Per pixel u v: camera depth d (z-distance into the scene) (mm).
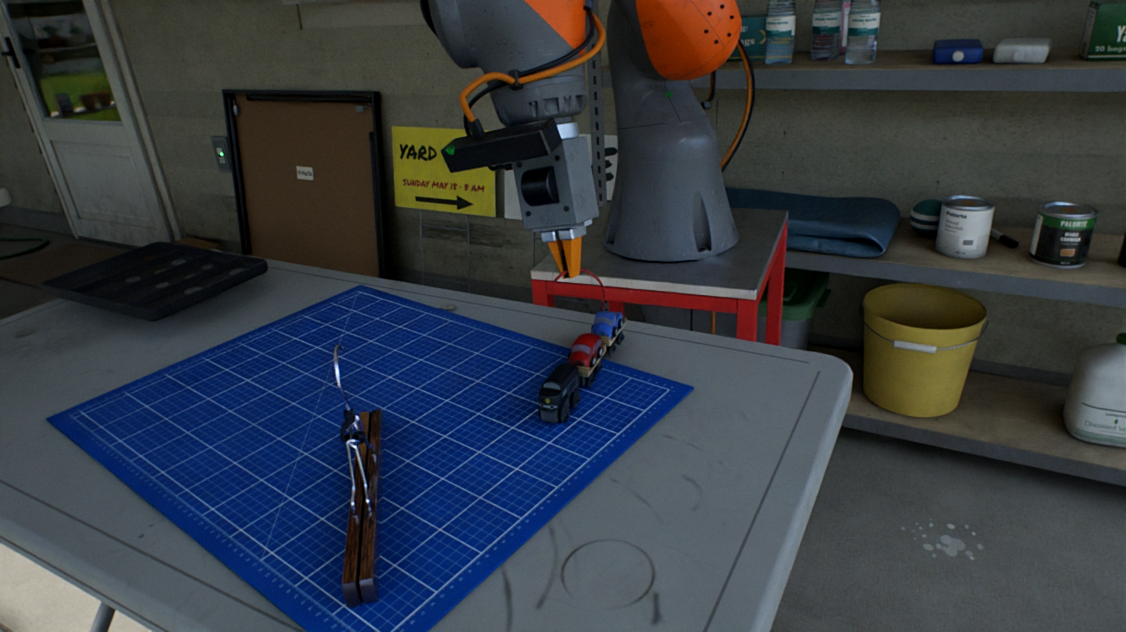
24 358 995
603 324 870
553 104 735
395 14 2482
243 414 816
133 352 989
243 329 1033
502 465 698
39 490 717
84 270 1177
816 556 1551
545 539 607
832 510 1676
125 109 3374
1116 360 1611
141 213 3680
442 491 669
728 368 843
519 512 635
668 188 1160
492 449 723
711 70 1092
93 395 886
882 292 1925
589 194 786
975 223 1604
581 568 575
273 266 1266
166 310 1010
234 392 863
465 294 1095
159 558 617
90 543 641
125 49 3252
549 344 921
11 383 930
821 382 801
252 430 785
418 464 709
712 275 1122
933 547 1552
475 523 626
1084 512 1616
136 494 701
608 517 626
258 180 3056
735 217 1370
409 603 550
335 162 2815
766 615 529
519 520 626
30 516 681
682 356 876
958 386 1789
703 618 523
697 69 1078
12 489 722
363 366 901
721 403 777
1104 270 1532
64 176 3893
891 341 1746
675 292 1111
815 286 1919
